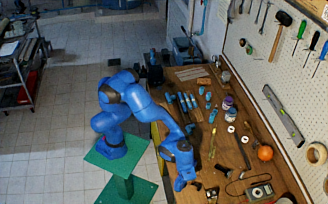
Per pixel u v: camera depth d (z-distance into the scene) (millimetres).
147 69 1833
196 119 1676
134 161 1596
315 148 985
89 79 3388
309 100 1082
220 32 2085
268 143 1495
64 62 3686
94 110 2956
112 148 1548
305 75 1088
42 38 3473
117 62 3699
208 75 2051
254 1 1432
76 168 2359
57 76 3427
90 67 3595
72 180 2256
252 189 1262
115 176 1854
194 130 1615
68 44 4087
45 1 5232
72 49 3965
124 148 1608
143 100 1080
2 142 2519
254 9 1452
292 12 1101
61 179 2253
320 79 986
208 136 1581
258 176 1363
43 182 2209
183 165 1157
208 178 1357
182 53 2469
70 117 2858
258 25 1442
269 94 1405
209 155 1468
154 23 4702
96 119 1345
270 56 1305
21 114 2856
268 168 1402
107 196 2147
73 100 3072
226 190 1300
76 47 4012
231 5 1648
